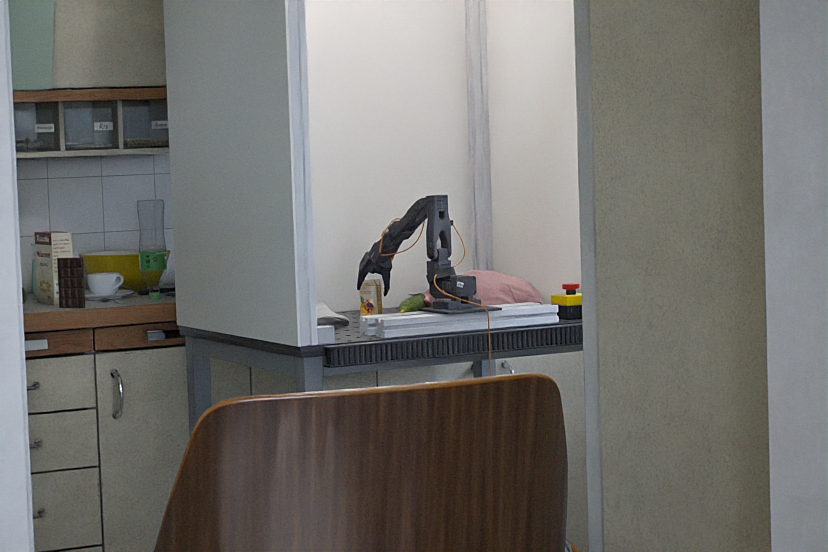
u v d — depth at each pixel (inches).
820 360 87.97
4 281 65.75
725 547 103.74
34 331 183.98
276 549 103.06
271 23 165.31
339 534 103.63
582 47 113.78
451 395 104.26
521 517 108.59
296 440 101.89
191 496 102.22
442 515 105.63
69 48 196.77
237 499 102.16
